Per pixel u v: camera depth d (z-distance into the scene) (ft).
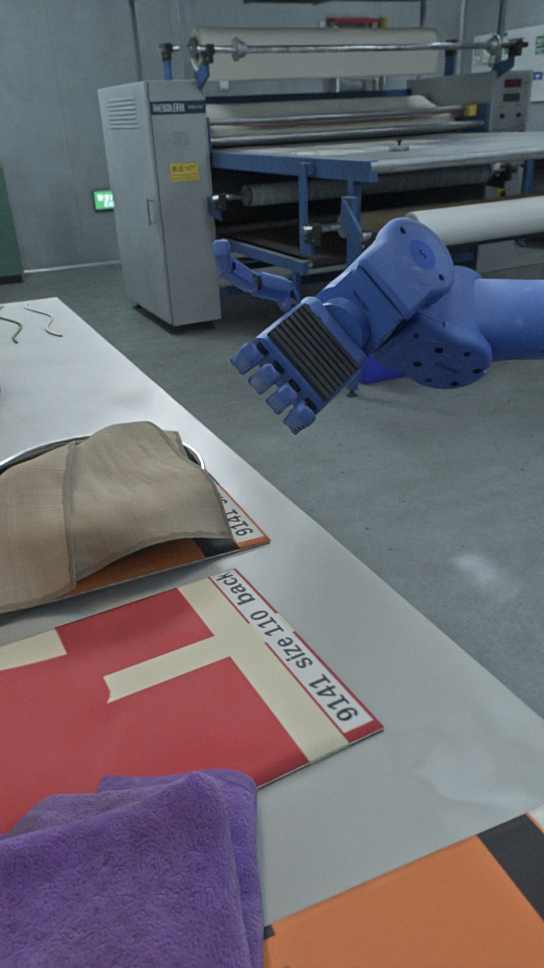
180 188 12.916
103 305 16.493
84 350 3.152
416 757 1.101
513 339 2.282
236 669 1.279
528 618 5.841
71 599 1.501
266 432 9.495
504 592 6.163
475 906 0.892
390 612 1.419
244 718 1.175
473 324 2.268
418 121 15.406
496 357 2.362
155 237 13.337
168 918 0.794
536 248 20.618
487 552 6.724
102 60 19.252
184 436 2.252
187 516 1.586
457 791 1.045
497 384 10.770
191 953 0.767
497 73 14.831
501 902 0.895
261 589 1.505
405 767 1.085
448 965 0.833
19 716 1.201
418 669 1.272
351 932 0.870
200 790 0.896
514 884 0.915
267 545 1.658
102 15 18.883
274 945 0.861
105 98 14.059
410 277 2.095
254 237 13.397
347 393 10.631
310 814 1.020
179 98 12.356
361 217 10.331
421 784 1.057
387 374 11.090
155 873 0.837
